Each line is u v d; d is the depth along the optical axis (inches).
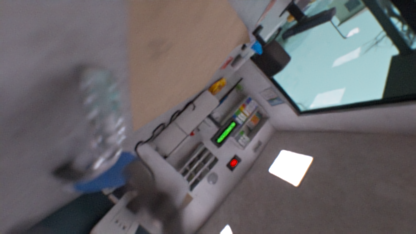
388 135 36.33
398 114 30.99
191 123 15.58
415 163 27.54
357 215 29.66
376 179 31.64
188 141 85.97
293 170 60.14
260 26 10.92
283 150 77.08
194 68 6.95
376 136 39.44
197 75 8.58
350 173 38.98
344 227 30.05
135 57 2.90
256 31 10.93
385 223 24.85
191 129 15.49
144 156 11.65
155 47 3.17
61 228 5.55
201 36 4.61
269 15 10.75
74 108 2.53
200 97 16.25
